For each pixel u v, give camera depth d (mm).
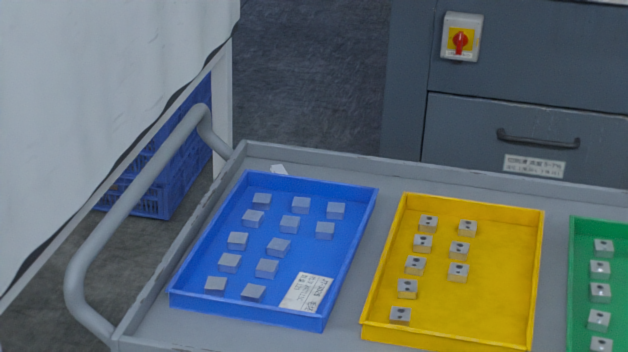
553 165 3033
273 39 4278
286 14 4527
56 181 1407
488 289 1506
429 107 3019
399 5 2879
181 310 1442
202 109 1736
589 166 3011
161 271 1471
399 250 1585
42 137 1348
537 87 2921
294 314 1400
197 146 3216
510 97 2955
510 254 1587
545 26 2822
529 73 2904
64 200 1439
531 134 2996
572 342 1407
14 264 1335
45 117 1346
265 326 1418
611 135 2944
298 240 1599
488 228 1649
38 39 1293
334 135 3562
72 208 1464
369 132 3591
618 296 1503
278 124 3618
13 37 1241
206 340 1387
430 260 1565
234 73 3973
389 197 1726
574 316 1458
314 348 1381
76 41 1392
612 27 2784
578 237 1635
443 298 1483
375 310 1453
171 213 3055
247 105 3738
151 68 1675
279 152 1810
